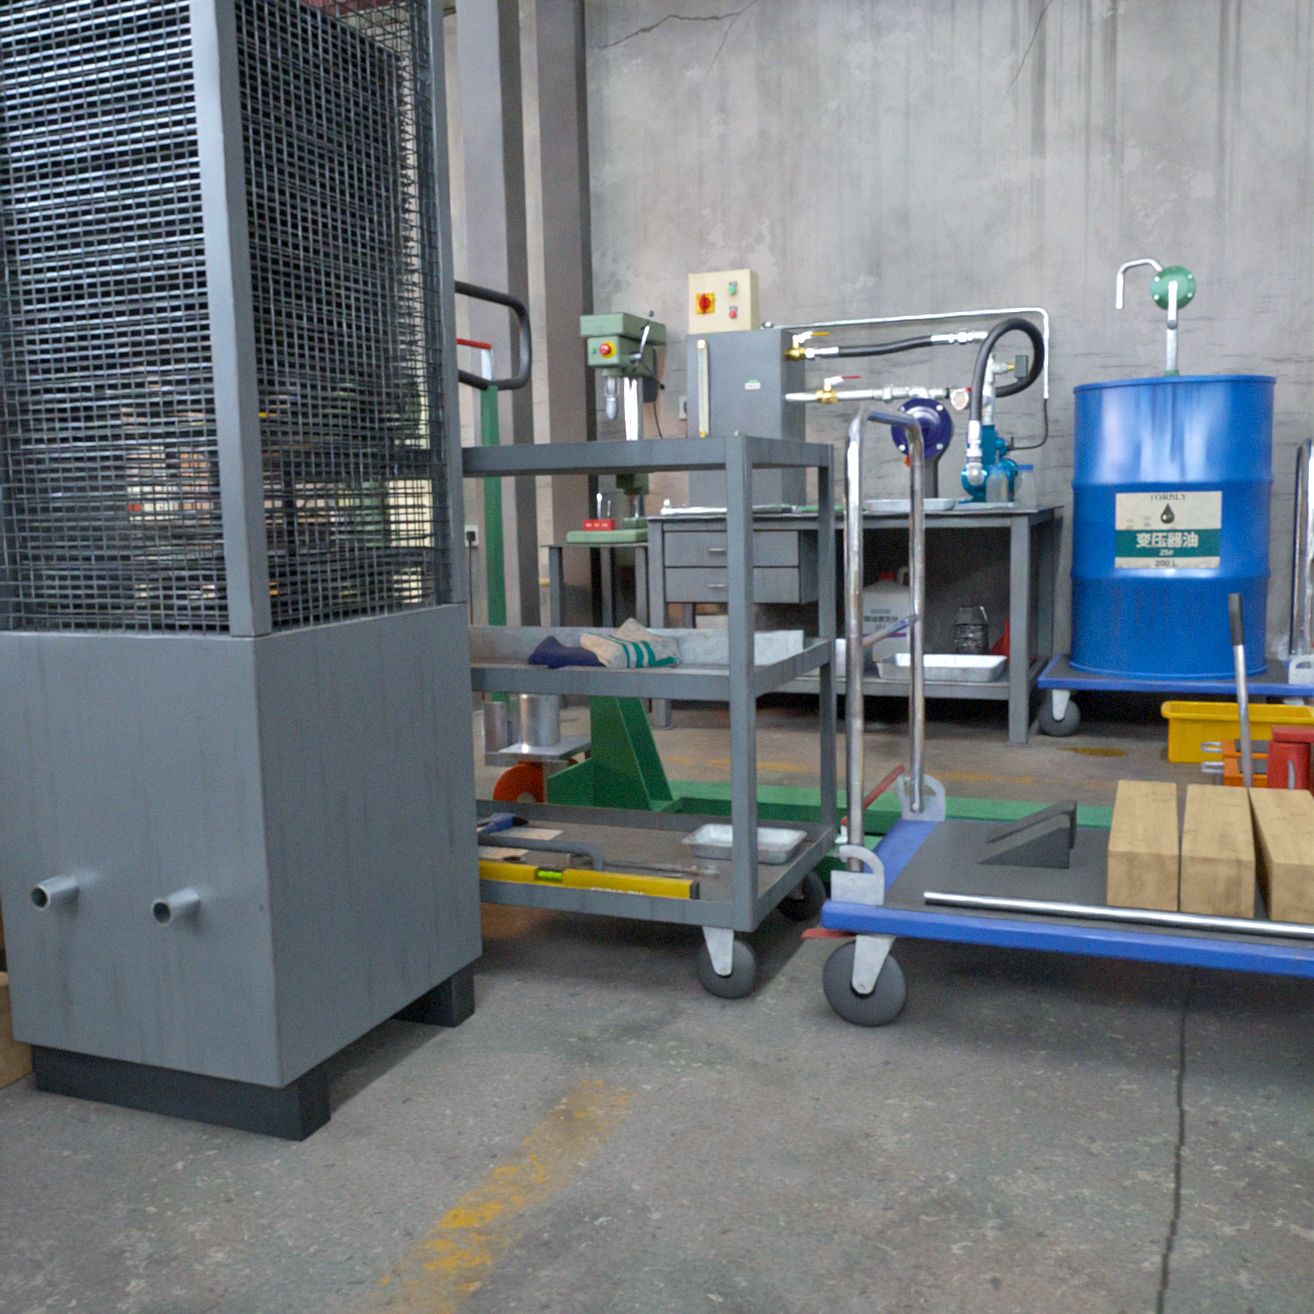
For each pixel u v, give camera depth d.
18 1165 1.551
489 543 2.953
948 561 4.749
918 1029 1.879
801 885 2.342
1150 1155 1.511
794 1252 1.336
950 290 4.630
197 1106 1.646
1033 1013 1.926
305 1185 1.490
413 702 1.797
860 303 4.753
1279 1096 1.648
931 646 4.809
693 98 4.891
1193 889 1.742
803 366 4.598
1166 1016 1.904
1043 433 4.572
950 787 3.391
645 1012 1.965
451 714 1.891
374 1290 1.289
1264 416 3.835
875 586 4.533
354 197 1.736
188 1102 1.651
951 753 3.824
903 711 4.566
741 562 1.864
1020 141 4.484
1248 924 1.680
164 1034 1.611
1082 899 1.845
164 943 1.593
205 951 1.570
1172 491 3.806
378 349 1.810
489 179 4.476
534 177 5.168
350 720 1.663
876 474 4.807
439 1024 1.931
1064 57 4.401
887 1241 1.351
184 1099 1.653
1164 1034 1.842
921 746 2.272
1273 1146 1.525
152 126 1.514
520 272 4.580
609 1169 1.509
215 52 1.411
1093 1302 1.242
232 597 1.491
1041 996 1.989
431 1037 1.892
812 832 2.395
